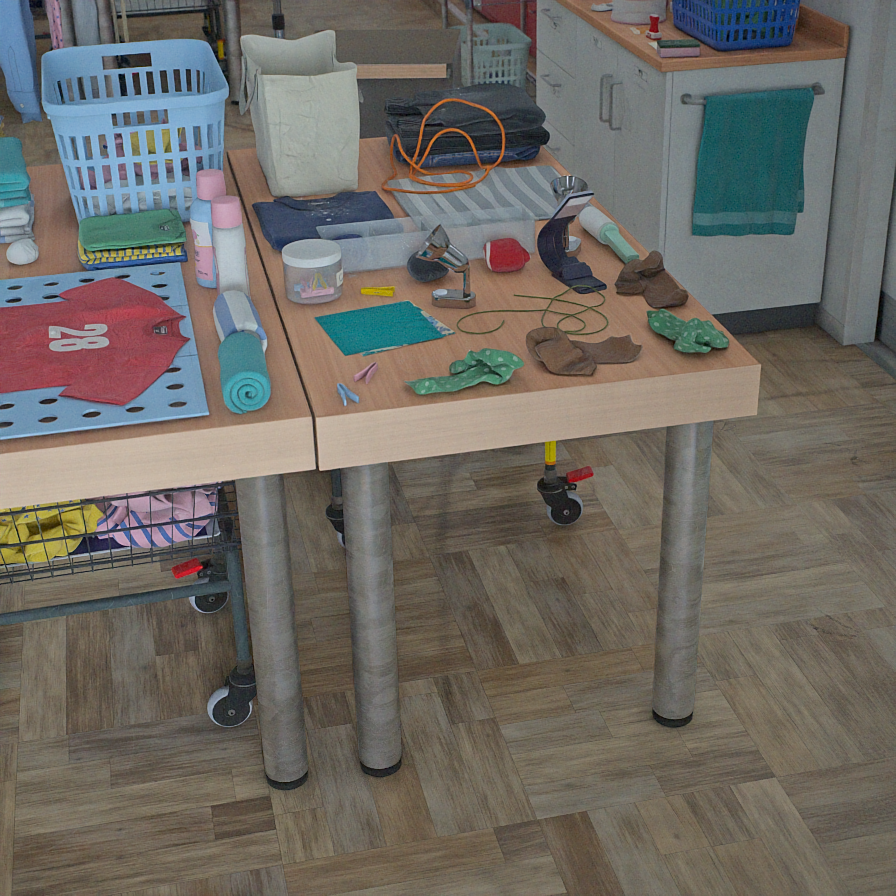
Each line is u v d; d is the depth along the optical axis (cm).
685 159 419.1
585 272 281.3
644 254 293.3
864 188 418.8
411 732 286.3
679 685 280.9
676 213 426.1
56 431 228.1
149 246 294.4
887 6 395.4
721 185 418.1
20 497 228.4
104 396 237.0
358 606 257.6
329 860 256.1
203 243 278.1
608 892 248.1
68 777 276.7
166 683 301.7
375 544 251.3
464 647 310.6
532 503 362.9
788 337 447.5
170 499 267.4
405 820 264.6
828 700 292.3
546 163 347.4
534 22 709.7
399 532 352.1
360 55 450.8
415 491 369.3
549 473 345.5
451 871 253.2
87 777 276.6
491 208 315.1
